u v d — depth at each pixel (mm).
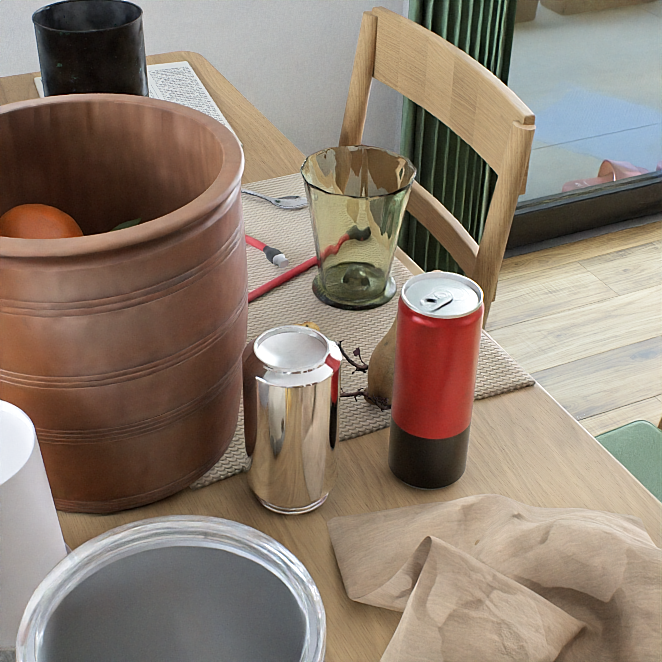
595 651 686
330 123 1982
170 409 730
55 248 634
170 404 728
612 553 684
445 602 619
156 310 681
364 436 853
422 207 1420
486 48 1808
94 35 994
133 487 760
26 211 792
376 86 1983
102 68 1012
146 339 688
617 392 2052
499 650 608
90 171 838
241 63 1844
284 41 1857
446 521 744
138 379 701
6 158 804
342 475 816
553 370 2104
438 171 1934
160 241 663
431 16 1743
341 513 784
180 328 700
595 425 1972
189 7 1753
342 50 1914
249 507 787
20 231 780
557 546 703
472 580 630
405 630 617
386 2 1902
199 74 1445
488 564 717
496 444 848
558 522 709
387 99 2008
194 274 691
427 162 1926
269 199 1151
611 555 684
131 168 835
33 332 669
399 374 759
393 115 2032
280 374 711
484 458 835
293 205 1146
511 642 615
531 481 815
